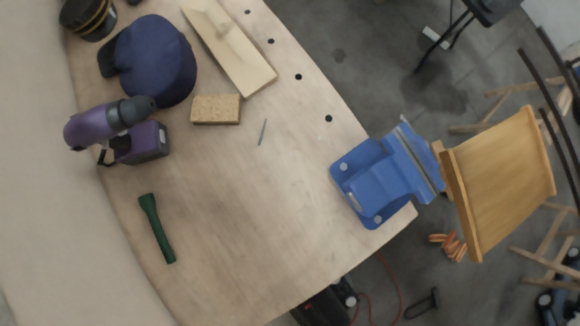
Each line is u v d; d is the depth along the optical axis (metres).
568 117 1.451
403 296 1.250
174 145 0.508
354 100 1.448
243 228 0.480
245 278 0.463
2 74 0.272
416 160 0.380
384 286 1.264
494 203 0.620
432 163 0.375
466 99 1.457
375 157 0.489
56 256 0.266
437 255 1.288
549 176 0.616
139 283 0.426
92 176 0.475
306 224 0.482
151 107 0.325
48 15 0.502
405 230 1.319
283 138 0.510
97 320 0.267
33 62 0.386
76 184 0.405
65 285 0.252
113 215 0.480
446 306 1.226
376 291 1.260
